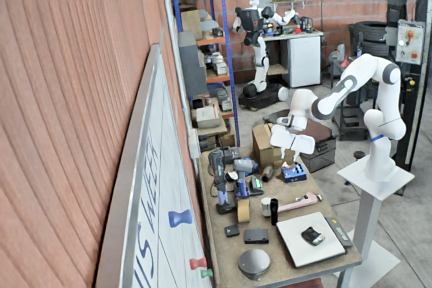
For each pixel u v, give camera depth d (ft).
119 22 1.048
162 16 3.719
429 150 10.628
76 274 0.420
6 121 0.313
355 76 4.384
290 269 4.053
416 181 9.310
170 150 1.680
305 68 16.211
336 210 8.788
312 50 15.757
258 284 3.916
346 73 4.438
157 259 0.794
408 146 8.430
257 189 5.389
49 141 0.418
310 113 4.558
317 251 4.073
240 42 16.953
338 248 4.059
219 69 10.093
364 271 6.852
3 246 0.268
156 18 2.762
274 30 16.654
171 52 4.803
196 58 7.105
